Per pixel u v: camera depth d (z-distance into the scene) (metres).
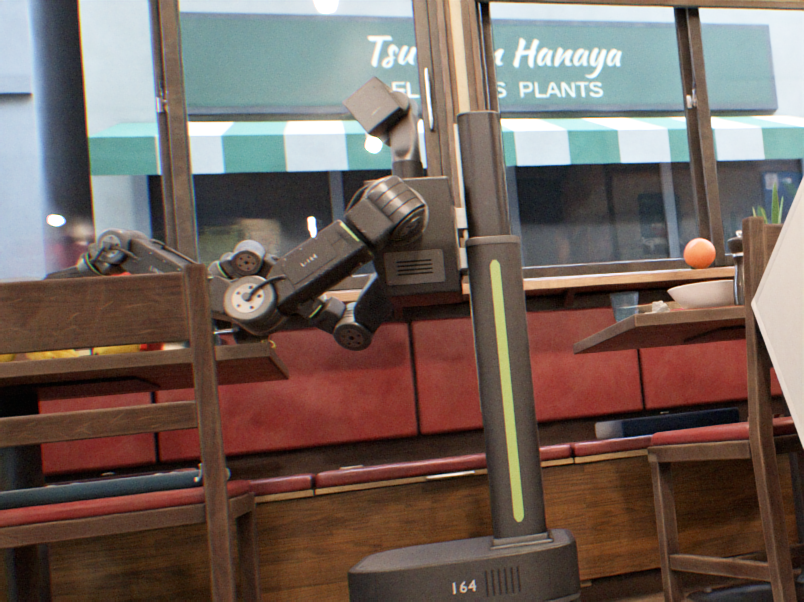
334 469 3.106
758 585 2.837
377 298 2.570
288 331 3.068
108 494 1.760
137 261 2.024
